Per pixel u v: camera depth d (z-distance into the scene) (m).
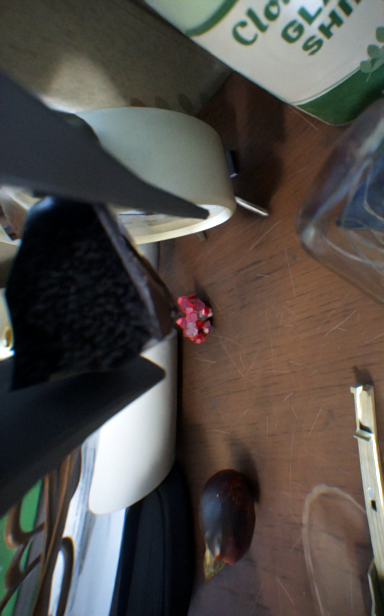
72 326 0.083
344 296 0.173
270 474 0.206
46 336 0.084
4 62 0.201
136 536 0.275
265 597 0.208
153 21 0.199
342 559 0.177
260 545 0.211
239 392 0.225
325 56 0.112
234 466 0.227
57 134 0.055
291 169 0.196
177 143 0.147
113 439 0.233
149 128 0.141
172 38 0.211
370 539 0.167
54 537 0.294
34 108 0.052
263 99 0.211
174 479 0.254
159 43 0.212
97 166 0.063
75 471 0.308
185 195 0.143
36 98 0.052
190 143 0.152
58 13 0.185
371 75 0.130
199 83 0.251
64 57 0.203
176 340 0.260
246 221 0.221
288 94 0.129
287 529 0.198
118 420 0.233
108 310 0.081
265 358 0.209
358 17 0.103
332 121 0.159
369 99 0.144
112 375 0.096
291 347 0.196
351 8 0.100
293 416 0.195
